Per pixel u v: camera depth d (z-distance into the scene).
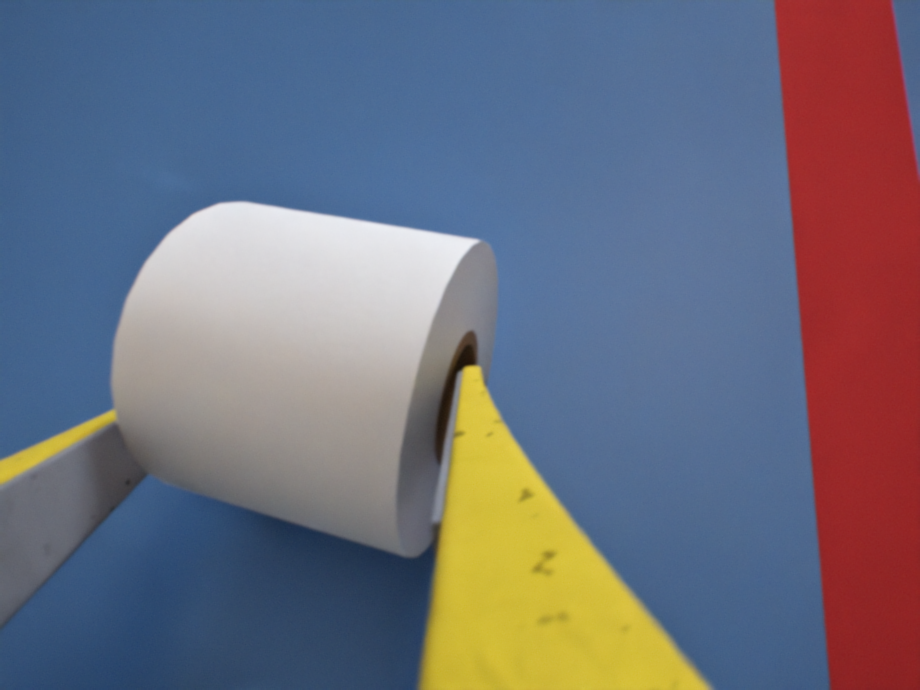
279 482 0.097
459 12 0.196
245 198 0.188
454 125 0.183
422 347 0.087
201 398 0.094
